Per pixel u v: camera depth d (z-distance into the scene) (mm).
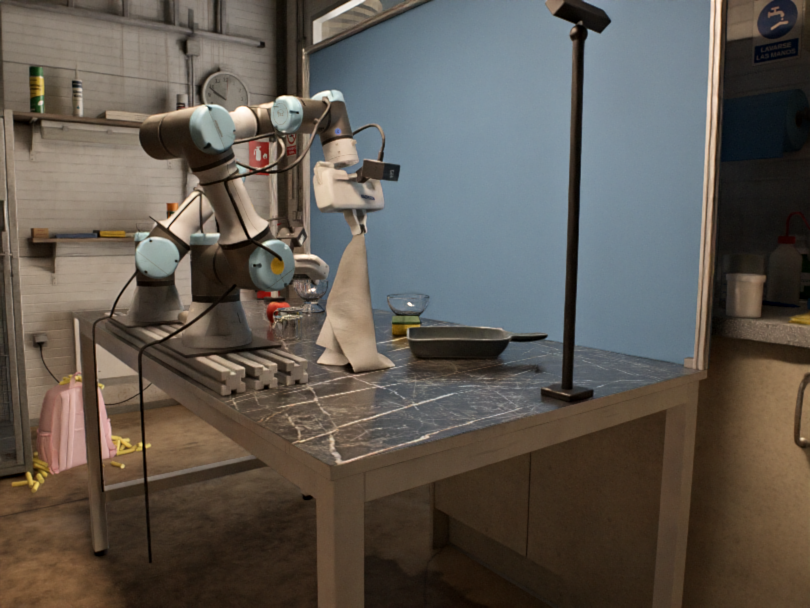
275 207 2279
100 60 3364
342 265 1202
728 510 1279
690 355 1222
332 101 1176
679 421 1193
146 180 3574
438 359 1275
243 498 2485
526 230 1541
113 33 3389
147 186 3581
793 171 1662
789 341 1135
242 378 1051
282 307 1719
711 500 1308
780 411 1187
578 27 923
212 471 2224
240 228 1033
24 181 3205
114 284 3524
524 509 1749
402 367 1198
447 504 2022
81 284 3419
